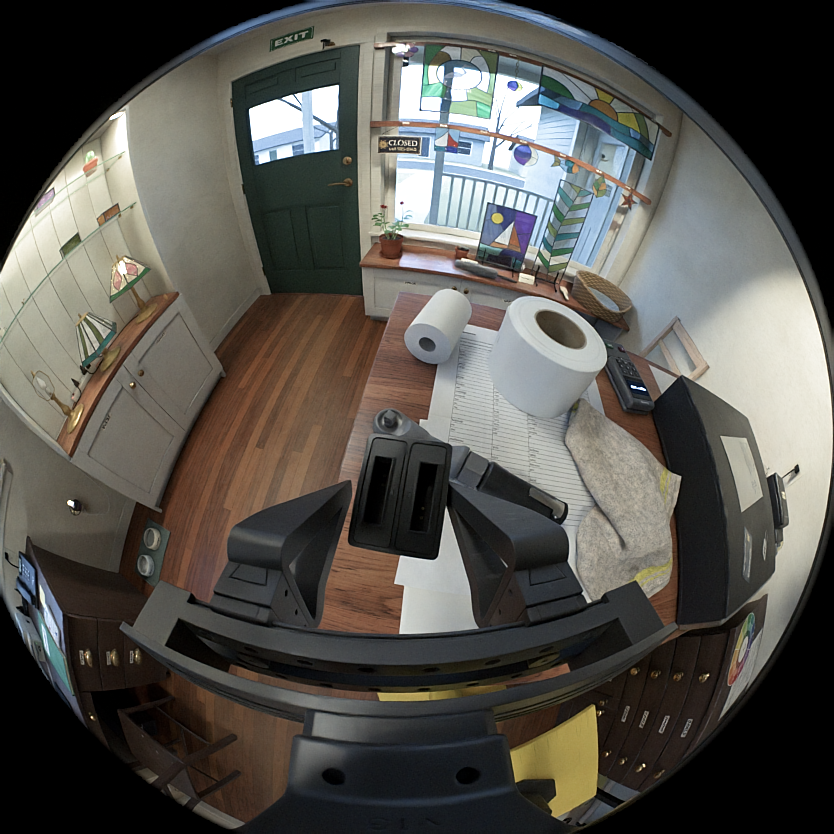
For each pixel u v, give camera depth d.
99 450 0.624
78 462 0.495
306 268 1.812
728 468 0.203
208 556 0.985
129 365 0.747
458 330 0.366
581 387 0.298
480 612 0.087
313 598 0.088
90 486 0.692
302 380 1.541
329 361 1.626
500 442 0.335
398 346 0.414
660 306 0.990
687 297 0.751
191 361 1.183
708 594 0.147
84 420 0.524
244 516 1.113
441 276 1.416
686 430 0.281
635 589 0.051
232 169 0.988
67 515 0.496
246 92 0.444
